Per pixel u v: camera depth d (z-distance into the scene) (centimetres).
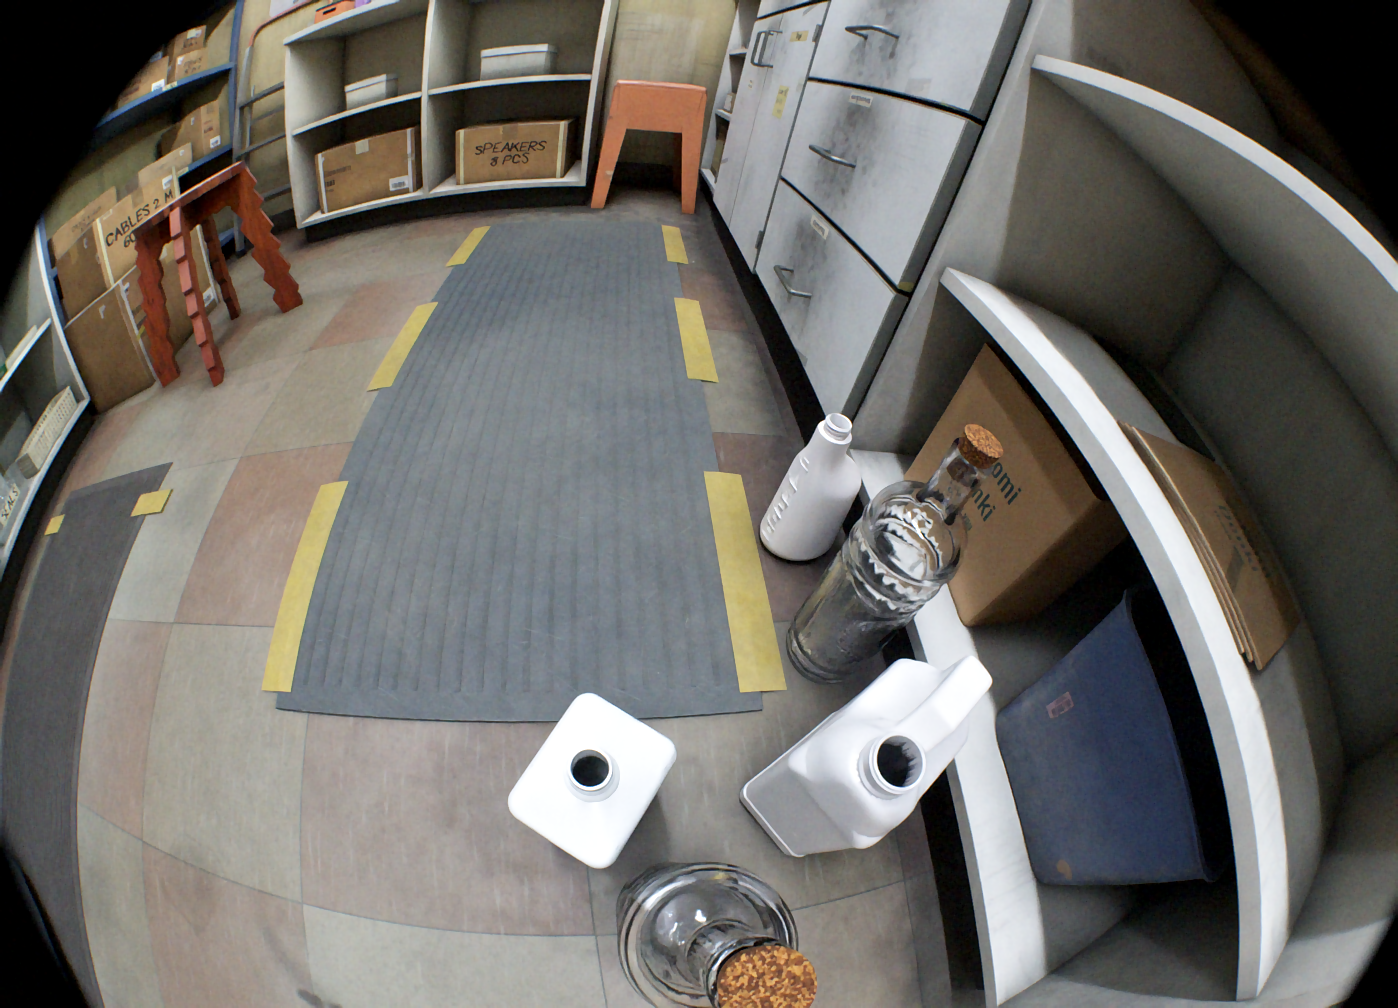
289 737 36.7
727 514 62.2
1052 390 28.8
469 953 31.2
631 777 26.6
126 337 42.0
